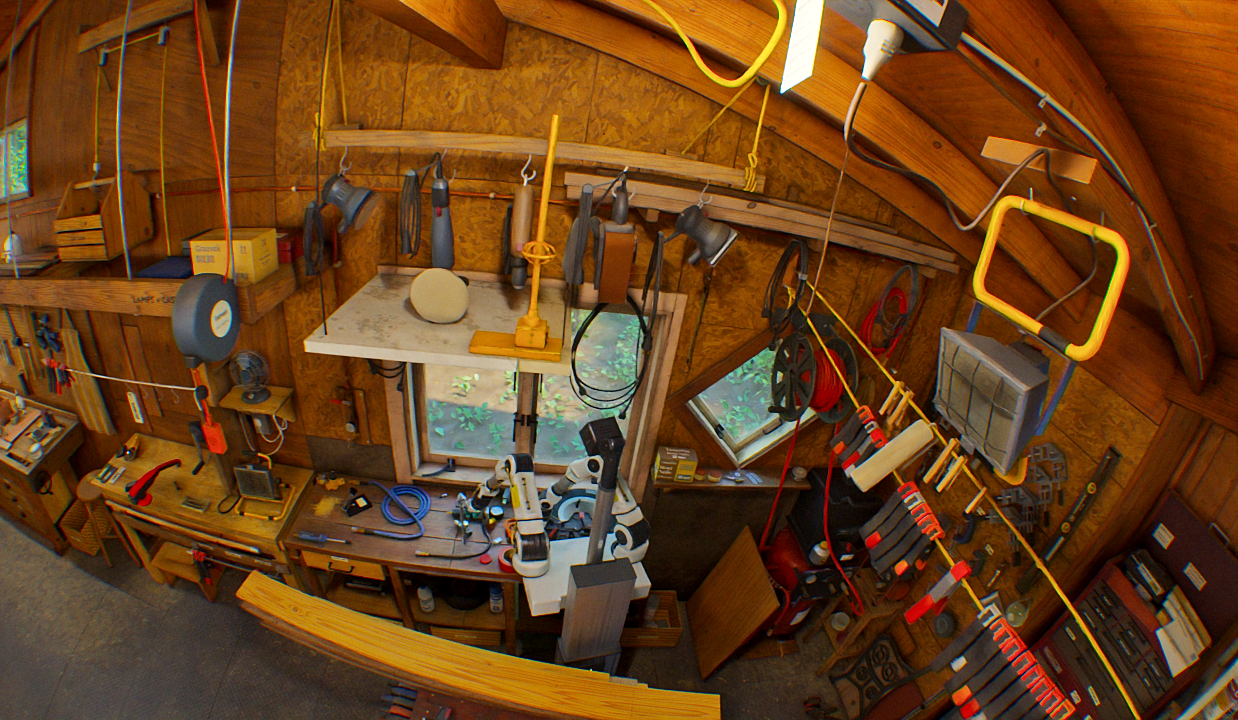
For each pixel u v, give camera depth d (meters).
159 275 1.070
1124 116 0.363
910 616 0.907
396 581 1.889
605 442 1.256
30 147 0.988
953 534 1.852
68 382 1.174
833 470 2.317
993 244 0.612
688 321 1.955
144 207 1.291
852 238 1.525
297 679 1.799
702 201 1.301
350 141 1.096
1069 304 1.289
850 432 1.276
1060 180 0.426
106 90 1.026
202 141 1.328
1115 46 0.273
